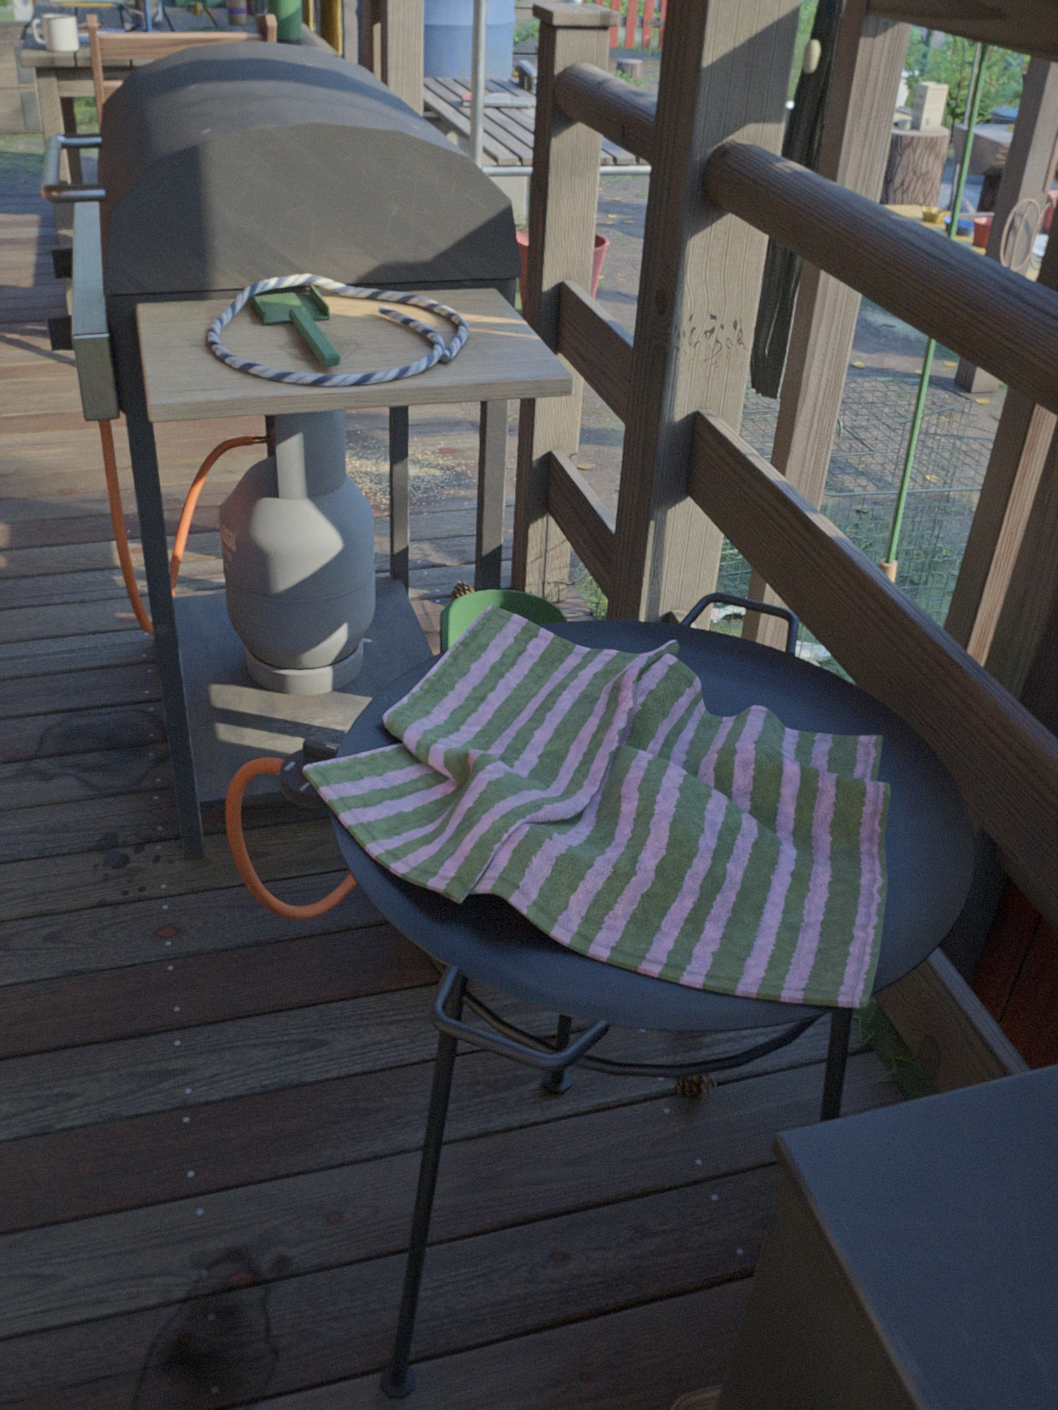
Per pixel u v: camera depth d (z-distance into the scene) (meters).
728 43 1.416
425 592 2.504
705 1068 0.908
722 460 1.610
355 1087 1.518
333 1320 1.276
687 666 1.148
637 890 0.875
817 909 0.899
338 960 1.687
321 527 1.865
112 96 1.785
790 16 1.418
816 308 1.707
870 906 0.897
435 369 1.243
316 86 1.528
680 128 1.488
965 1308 0.438
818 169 1.645
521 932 0.868
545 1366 1.247
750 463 1.537
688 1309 1.305
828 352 1.750
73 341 1.379
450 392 1.222
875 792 0.960
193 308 1.364
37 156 5.520
